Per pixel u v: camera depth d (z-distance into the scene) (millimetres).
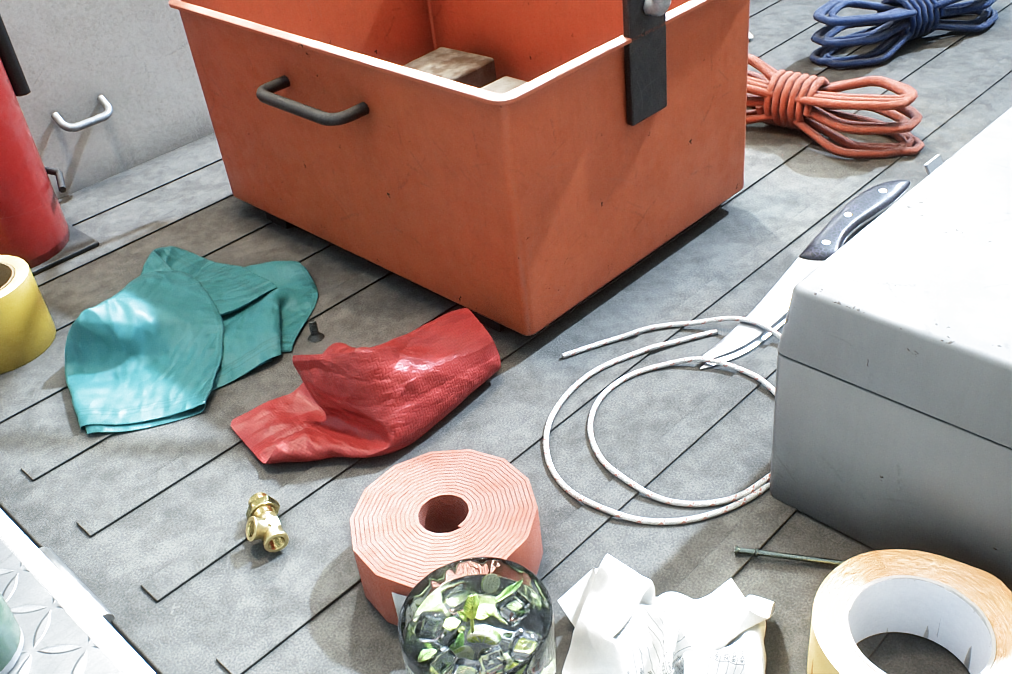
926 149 1182
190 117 1396
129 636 721
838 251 689
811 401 688
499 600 608
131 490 840
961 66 1357
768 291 983
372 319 1012
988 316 615
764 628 657
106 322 964
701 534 743
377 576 679
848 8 1571
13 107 1093
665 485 787
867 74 1367
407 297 1038
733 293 986
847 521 719
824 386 674
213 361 961
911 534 683
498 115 806
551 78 814
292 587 742
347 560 754
